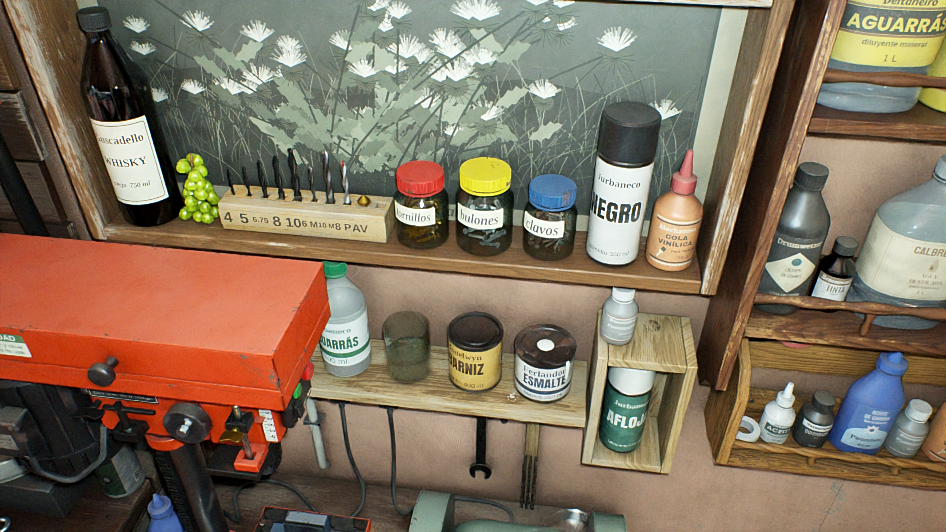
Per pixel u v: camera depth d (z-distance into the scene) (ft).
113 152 2.802
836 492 3.839
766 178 2.477
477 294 3.370
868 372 3.263
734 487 3.931
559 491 4.170
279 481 4.297
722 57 2.522
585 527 4.055
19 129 3.044
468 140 2.857
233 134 2.995
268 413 2.559
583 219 3.001
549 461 4.022
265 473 2.935
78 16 2.568
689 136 2.715
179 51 2.804
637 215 2.680
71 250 2.676
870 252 2.689
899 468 3.159
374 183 3.041
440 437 4.031
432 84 2.737
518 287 3.310
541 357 3.178
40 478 3.506
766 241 2.507
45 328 2.316
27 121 3.024
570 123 2.752
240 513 4.143
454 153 2.901
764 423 3.304
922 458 3.270
